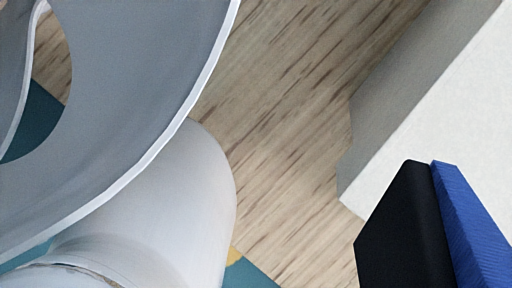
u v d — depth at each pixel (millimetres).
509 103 258
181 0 262
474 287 79
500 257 81
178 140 319
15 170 276
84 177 247
